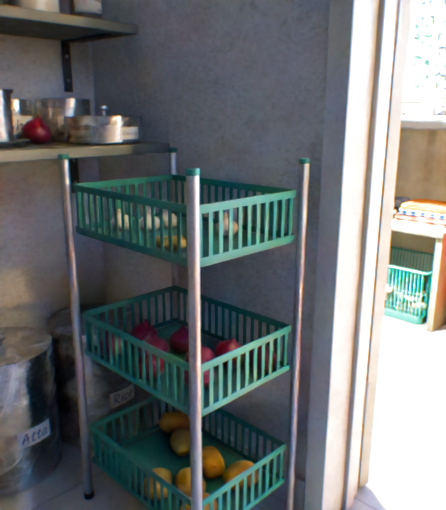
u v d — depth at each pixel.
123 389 1.409
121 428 1.254
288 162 1.046
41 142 1.160
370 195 1.008
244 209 1.153
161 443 1.280
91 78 1.461
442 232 2.054
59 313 1.462
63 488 1.263
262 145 1.084
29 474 1.251
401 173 2.587
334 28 0.906
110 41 1.378
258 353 1.049
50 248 1.468
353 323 1.079
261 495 1.091
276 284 1.128
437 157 2.450
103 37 1.274
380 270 1.120
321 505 1.136
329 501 1.153
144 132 1.349
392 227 2.196
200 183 1.157
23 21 1.085
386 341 2.088
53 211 1.454
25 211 1.397
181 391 0.914
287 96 1.018
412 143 2.521
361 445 1.229
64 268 1.512
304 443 1.156
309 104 0.986
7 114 1.027
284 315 1.128
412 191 2.565
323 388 1.071
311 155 1.004
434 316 2.157
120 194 0.932
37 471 1.265
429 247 2.557
